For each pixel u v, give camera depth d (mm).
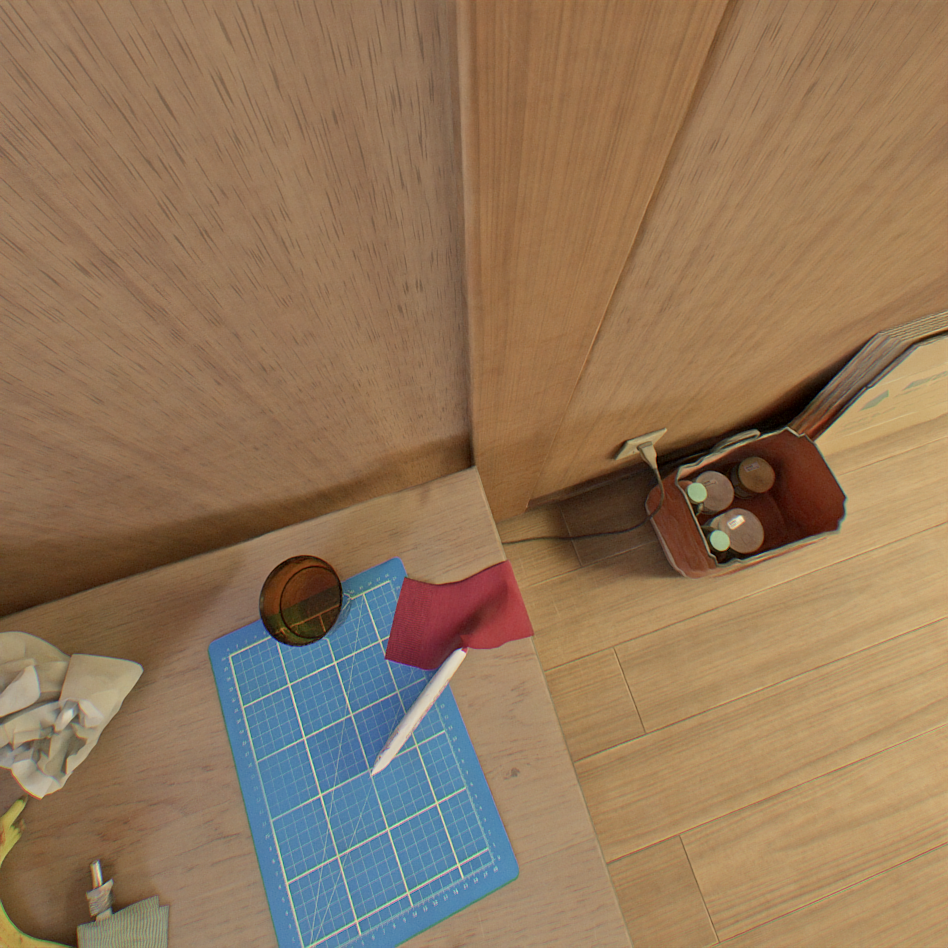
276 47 230
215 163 269
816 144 413
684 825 1183
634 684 1289
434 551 712
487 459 844
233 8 212
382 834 597
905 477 1452
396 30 239
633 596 1363
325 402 541
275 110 255
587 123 296
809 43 321
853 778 1204
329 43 235
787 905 1124
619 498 1457
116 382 403
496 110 269
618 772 1223
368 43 240
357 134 280
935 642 1301
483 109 266
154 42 213
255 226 313
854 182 483
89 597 703
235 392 470
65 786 624
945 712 1246
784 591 1356
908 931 1098
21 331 328
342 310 412
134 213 280
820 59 335
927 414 1436
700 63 283
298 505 820
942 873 1133
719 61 312
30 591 790
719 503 1386
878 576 1361
